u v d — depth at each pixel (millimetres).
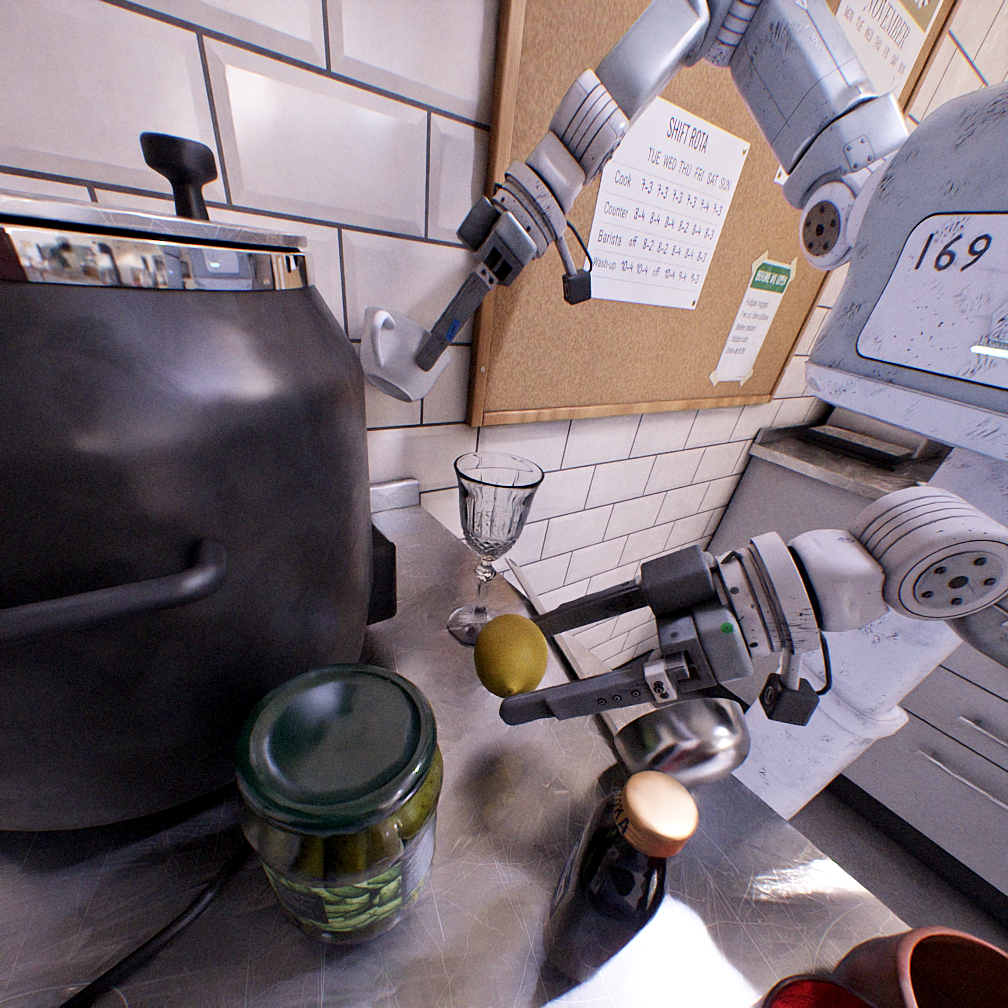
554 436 799
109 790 231
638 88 373
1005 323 284
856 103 380
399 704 210
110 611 144
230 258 172
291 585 233
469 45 438
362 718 201
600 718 401
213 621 206
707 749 293
